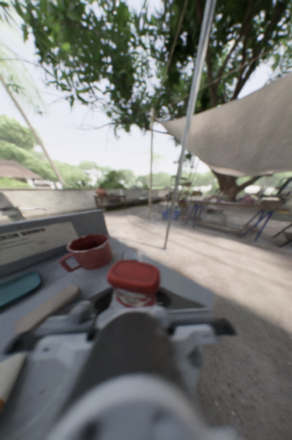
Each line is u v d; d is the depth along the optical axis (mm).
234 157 2172
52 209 2871
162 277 281
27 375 132
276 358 519
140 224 2417
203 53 514
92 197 3569
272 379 461
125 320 65
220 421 376
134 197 5112
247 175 4107
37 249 311
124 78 2774
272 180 14435
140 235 1853
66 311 95
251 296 820
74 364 60
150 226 2300
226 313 705
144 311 76
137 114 3445
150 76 3132
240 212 3846
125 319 66
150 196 2533
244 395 425
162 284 260
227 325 86
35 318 169
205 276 1002
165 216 2752
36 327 164
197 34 2933
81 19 1692
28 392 121
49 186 2636
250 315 696
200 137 1771
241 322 658
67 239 365
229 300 788
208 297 230
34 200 2539
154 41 3305
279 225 2484
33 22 1423
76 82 2488
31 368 137
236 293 842
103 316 194
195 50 3074
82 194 3294
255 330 622
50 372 134
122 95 3056
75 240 308
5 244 257
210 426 368
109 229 2101
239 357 521
